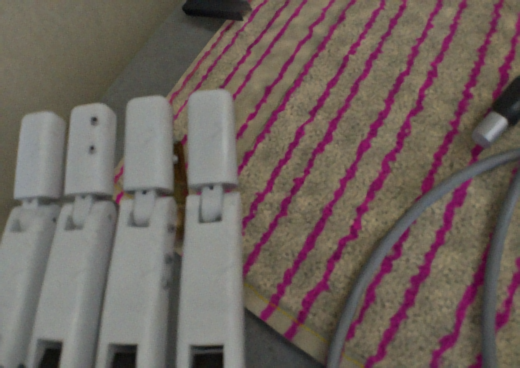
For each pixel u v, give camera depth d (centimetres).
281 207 14.6
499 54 13.5
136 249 8.5
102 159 9.7
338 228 13.2
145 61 24.8
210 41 21.9
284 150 15.8
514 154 11.1
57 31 25.2
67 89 28.0
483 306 9.7
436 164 12.7
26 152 9.8
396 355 10.5
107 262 9.3
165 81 22.5
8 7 21.5
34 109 26.4
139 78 24.0
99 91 30.5
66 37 26.0
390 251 12.1
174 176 16.0
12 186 27.3
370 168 13.8
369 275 11.6
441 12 15.7
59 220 9.1
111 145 10.3
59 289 8.0
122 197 18.8
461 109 13.2
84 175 9.5
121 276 8.1
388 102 14.7
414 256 11.6
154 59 24.4
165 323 8.1
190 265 8.1
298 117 16.3
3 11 21.3
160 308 7.9
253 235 14.6
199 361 7.1
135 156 9.5
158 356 7.4
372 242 12.5
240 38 20.8
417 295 11.0
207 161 9.3
